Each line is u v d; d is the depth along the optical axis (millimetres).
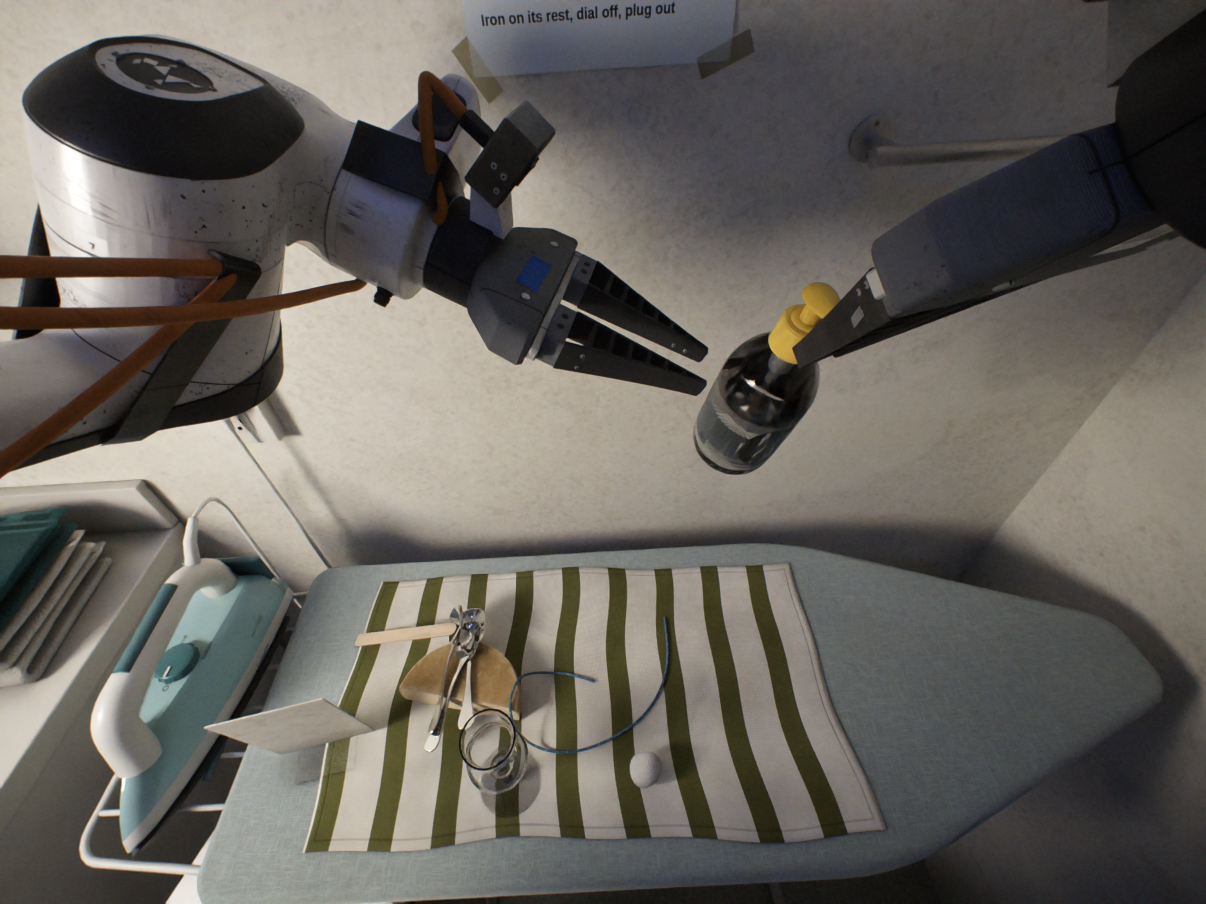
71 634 664
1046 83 447
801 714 571
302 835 515
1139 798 678
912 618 645
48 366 246
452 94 272
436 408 668
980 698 574
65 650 649
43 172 210
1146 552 652
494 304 298
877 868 479
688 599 677
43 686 617
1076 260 164
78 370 252
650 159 478
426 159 281
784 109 454
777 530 869
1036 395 686
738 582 691
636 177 488
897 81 443
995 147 424
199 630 616
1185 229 133
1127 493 671
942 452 754
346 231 298
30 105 201
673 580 698
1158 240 180
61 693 610
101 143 201
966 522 871
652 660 622
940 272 152
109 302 239
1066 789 786
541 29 409
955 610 649
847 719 566
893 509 841
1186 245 551
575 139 464
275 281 281
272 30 406
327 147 287
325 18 402
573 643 642
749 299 577
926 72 439
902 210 517
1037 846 846
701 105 450
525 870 486
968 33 422
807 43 423
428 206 306
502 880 483
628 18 406
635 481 775
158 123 207
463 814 519
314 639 664
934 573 976
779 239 532
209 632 614
